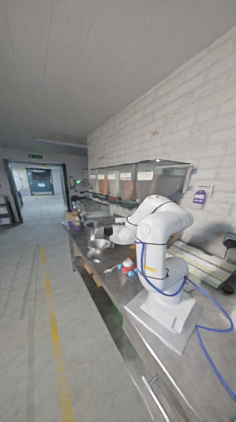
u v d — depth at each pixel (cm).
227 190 69.9
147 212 41.4
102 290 117.8
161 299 44.5
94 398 72.7
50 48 69.5
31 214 439.4
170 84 85.3
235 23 56.7
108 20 56.7
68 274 166.8
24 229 309.7
